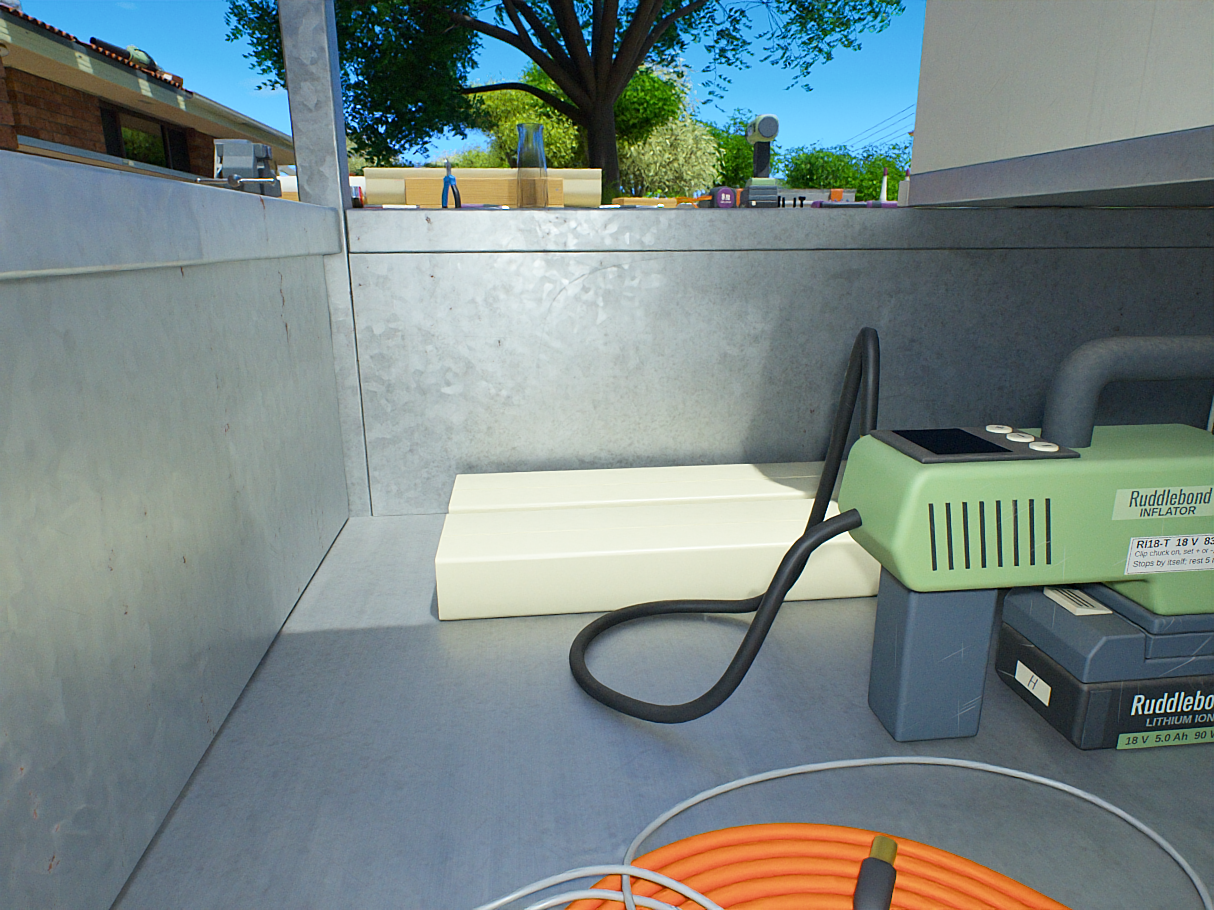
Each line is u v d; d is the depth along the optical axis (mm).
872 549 414
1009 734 440
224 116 9594
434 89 8373
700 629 560
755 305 778
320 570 663
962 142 684
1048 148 574
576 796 392
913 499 371
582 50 9054
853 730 444
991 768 407
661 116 18327
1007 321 812
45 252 266
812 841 351
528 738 438
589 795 393
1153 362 394
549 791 396
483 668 510
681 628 561
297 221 573
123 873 335
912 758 414
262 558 524
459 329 751
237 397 489
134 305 362
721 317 777
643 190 20709
